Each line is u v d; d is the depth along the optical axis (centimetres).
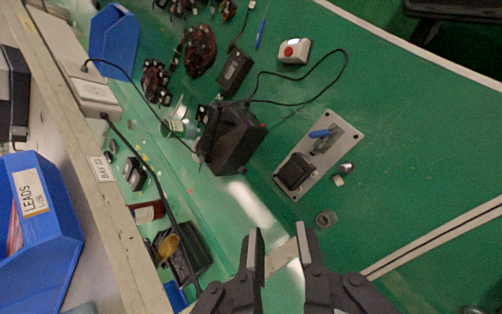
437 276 50.0
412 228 51.8
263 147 75.8
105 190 41.3
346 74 58.4
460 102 46.4
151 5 113.9
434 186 49.1
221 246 92.2
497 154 44.0
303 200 67.5
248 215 81.9
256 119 74.3
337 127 58.8
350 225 59.6
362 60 56.1
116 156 153.8
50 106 49.8
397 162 52.6
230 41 82.8
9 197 47.2
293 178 62.5
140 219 108.0
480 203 45.5
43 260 37.1
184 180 106.4
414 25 113.5
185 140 104.1
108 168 45.1
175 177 110.9
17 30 64.2
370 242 57.0
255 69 76.3
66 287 45.6
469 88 45.7
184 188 106.8
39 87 52.4
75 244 38.7
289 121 69.0
